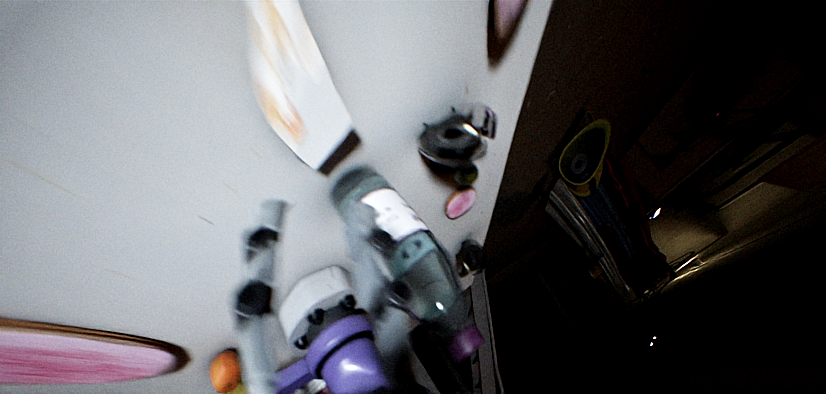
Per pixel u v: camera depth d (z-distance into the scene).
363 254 0.086
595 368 6.361
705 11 1.447
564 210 1.799
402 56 0.126
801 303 3.516
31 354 0.144
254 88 0.106
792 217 6.589
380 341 0.090
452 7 0.131
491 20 0.147
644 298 1.778
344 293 0.310
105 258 0.125
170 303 0.150
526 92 0.832
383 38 0.119
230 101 0.105
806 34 1.625
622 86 1.296
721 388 2.770
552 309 7.801
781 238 5.768
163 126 0.104
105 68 0.097
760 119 1.789
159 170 0.110
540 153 1.268
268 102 0.106
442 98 0.155
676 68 1.667
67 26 0.093
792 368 2.409
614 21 0.952
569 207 1.702
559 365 8.141
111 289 0.135
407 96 0.140
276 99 0.103
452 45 0.139
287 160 0.129
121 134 0.104
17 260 0.122
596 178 1.407
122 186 0.111
